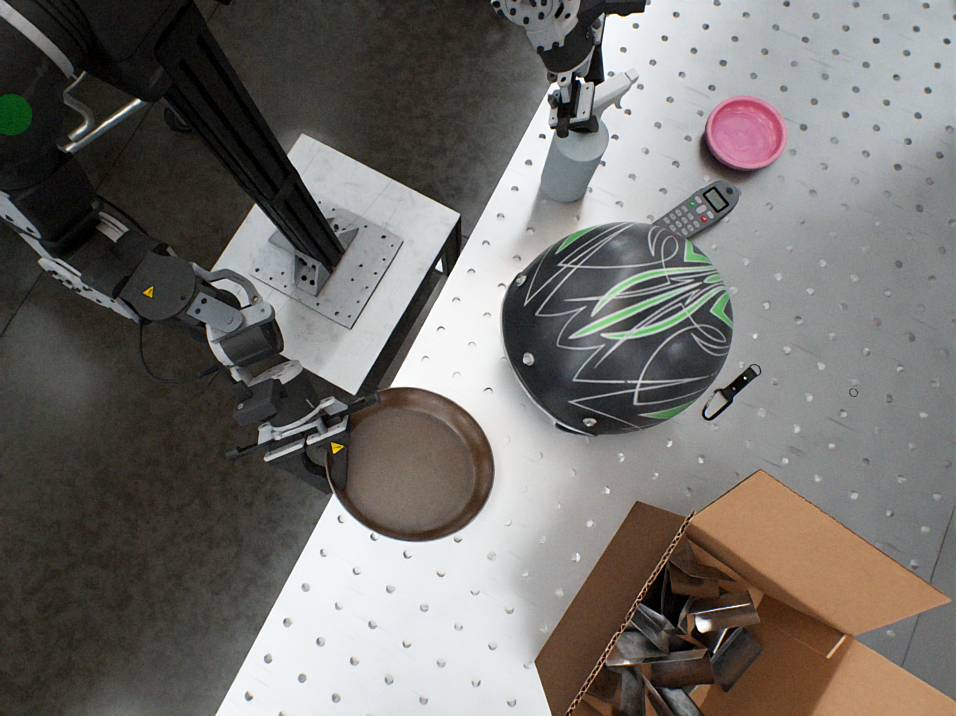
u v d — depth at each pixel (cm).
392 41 168.7
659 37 83.7
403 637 68.1
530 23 46.9
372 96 165.2
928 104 81.3
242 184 72.5
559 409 53.8
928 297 75.8
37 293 154.3
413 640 68.0
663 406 52.2
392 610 68.7
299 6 171.2
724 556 62.1
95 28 37.2
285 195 74.6
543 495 71.2
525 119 163.5
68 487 144.4
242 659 136.3
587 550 69.9
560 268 52.3
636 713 61.0
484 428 72.9
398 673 67.4
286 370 51.2
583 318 49.2
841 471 71.5
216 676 135.6
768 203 78.8
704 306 50.6
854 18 84.1
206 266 155.5
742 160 78.9
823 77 83.1
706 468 71.7
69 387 149.3
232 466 145.1
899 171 79.4
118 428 147.2
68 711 134.4
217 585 139.6
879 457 71.8
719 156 77.0
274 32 169.6
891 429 72.5
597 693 60.8
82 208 47.0
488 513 70.8
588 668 53.4
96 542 141.7
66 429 147.2
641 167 79.7
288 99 165.2
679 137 80.6
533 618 68.4
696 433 72.6
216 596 139.1
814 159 79.8
